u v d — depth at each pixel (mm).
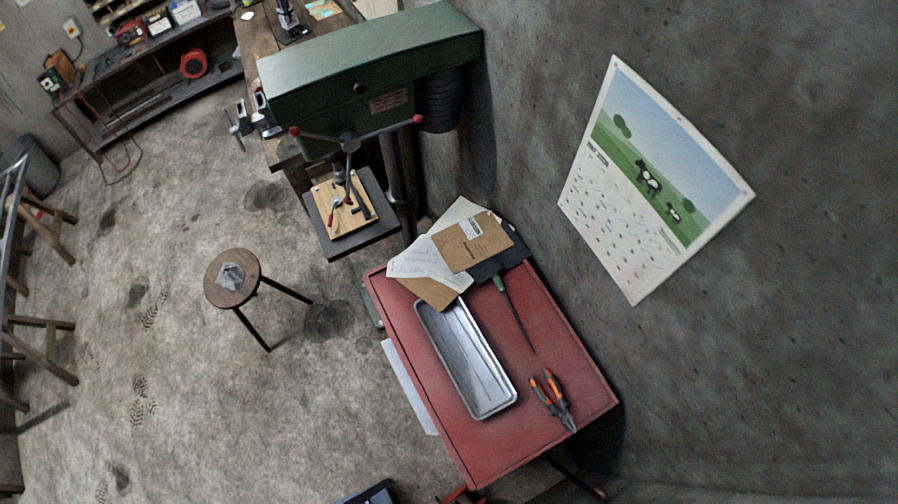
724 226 475
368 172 1363
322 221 1269
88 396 1745
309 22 1893
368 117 912
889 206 237
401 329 1061
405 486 1654
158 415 1742
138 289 2098
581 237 866
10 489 1245
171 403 1781
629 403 962
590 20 525
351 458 1710
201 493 1568
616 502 1008
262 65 768
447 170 1583
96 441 1622
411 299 1102
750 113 362
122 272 2154
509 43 759
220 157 2600
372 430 1777
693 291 587
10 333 1324
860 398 315
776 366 454
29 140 2158
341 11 1931
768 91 326
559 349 1034
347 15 1910
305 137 863
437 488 1651
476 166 1270
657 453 907
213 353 1930
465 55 866
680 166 503
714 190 462
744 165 403
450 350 1031
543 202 962
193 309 2048
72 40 2002
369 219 1248
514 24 708
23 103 2034
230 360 1917
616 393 1015
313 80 731
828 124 274
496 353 1031
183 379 1851
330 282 2140
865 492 307
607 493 1133
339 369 1916
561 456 1714
